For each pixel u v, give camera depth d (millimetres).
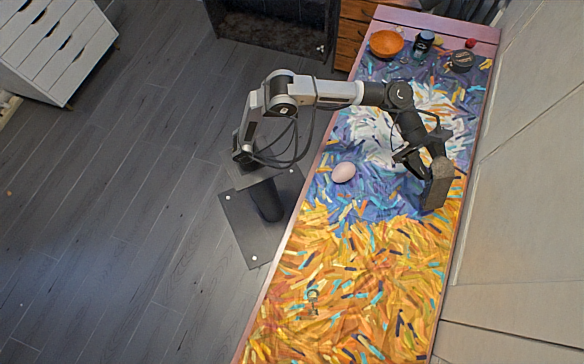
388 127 1034
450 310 776
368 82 682
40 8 1640
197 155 1888
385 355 792
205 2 1939
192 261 1655
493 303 608
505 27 1132
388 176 970
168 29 2287
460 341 678
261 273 1613
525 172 674
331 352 801
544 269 514
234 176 1030
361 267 874
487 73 1092
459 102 1055
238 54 2164
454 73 1099
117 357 1505
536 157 652
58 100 1900
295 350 807
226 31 2149
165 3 2390
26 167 1921
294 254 897
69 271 1670
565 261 475
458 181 952
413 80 1098
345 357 795
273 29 2133
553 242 515
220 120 1972
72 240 1733
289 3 2050
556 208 537
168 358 1491
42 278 1664
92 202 1811
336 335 814
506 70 994
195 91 2066
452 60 1076
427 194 778
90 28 1937
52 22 1718
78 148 1951
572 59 635
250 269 1612
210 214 1746
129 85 2114
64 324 1573
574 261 458
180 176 1842
